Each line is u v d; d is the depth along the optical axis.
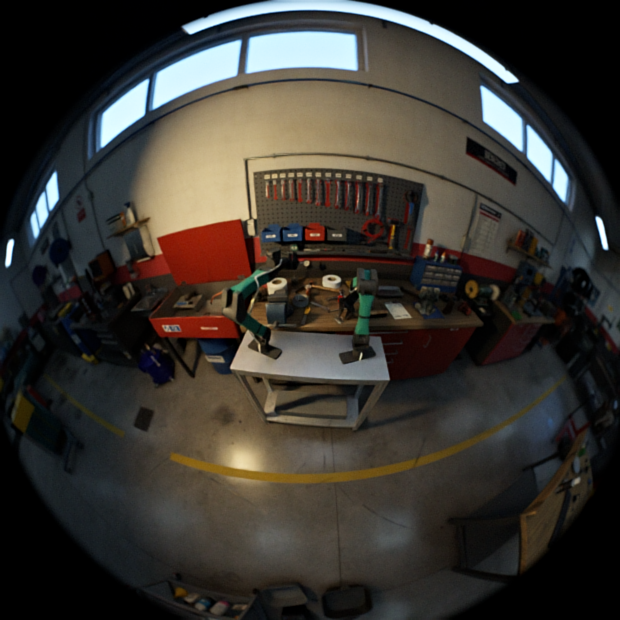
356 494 1.018
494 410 1.371
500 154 0.653
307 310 1.272
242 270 1.562
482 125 0.511
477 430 1.256
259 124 0.784
